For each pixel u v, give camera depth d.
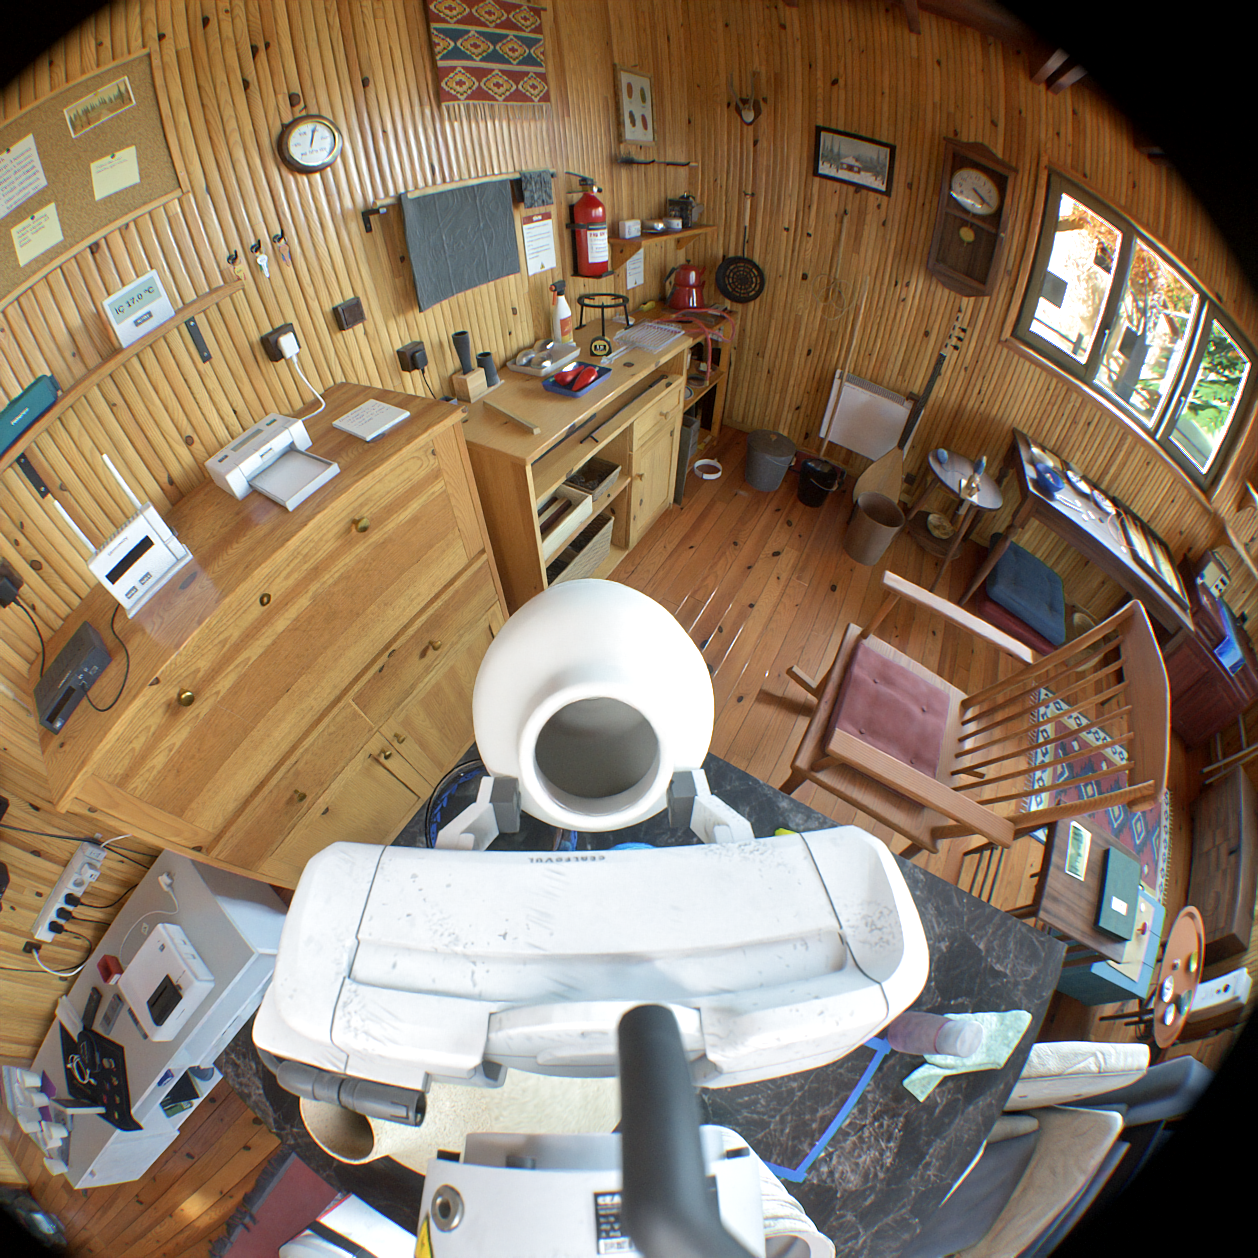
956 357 1.439
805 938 0.110
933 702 1.080
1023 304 1.016
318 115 0.474
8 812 0.587
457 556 1.050
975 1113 0.274
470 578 1.130
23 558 0.528
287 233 0.655
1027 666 0.883
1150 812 0.984
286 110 0.426
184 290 0.564
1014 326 1.143
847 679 1.143
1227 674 0.636
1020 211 0.673
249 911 1.066
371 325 0.971
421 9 0.355
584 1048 0.092
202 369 0.699
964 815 0.723
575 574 1.798
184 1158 0.686
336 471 0.736
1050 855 0.731
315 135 0.513
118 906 0.951
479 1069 0.102
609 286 1.606
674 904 0.126
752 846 0.141
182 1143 0.732
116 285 0.440
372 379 1.069
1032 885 1.065
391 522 0.839
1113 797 0.437
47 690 0.494
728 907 0.122
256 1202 0.638
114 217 0.338
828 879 0.124
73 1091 0.493
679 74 1.003
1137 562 0.938
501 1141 0.065
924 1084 0.337
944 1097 0.315
